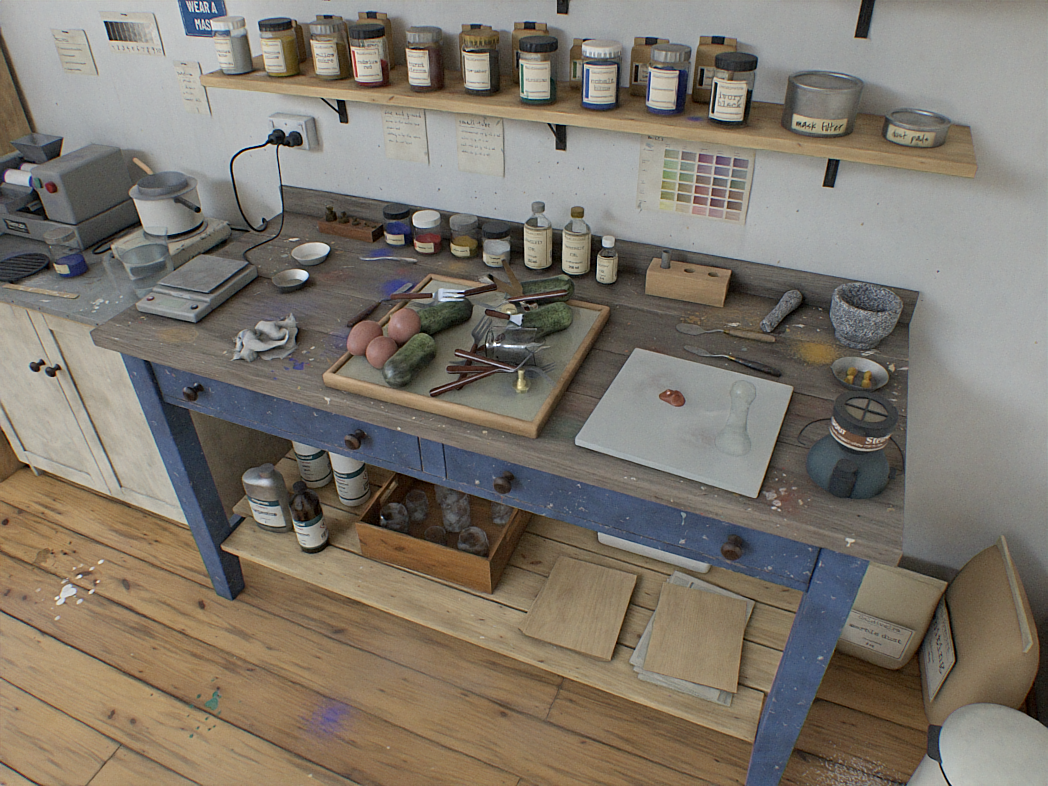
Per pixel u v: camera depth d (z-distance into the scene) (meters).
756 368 1.409
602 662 1.670
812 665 1.305
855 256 1.549
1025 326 1.488
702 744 1.738
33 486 2.458
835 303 1.450
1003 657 1.517
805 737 1.745
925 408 1.674
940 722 1.701
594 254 1.745
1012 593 1.579
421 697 1.846
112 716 1.802
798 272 1.580
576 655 1.685
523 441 1.262
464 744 1.747
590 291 1.665
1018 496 1.703
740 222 1.602
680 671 1.626
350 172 1.936
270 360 1.465
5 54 2.187
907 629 1.762
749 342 1.495
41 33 2.084
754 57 1.266
